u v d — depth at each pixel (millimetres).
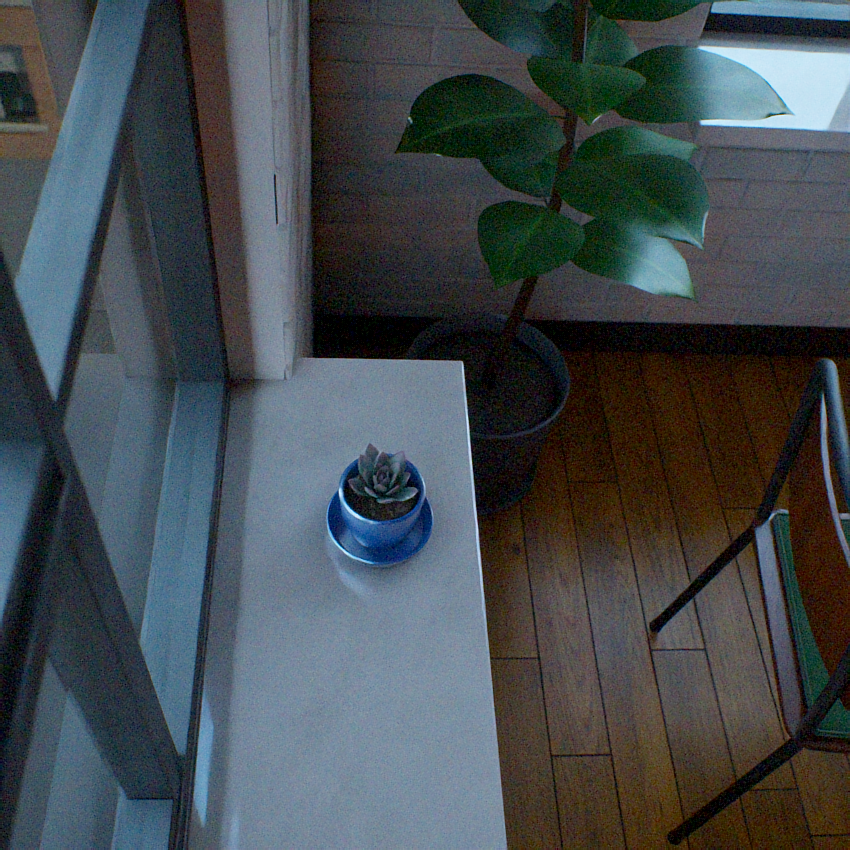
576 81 1242
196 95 920
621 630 1970
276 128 953
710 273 2250
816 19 1849
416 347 1983
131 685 678
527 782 1768
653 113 1357
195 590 1020
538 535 2089
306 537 1111
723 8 1840
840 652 1248
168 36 834
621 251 1617
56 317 546
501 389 1968
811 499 1329
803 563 1353
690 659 1945
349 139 1914
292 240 1193
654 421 2309
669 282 1595
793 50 1838
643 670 1921
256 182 1003
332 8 1697
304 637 1037
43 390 488
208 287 1067
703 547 2108
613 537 2103
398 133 1916
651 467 2226
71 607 581
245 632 1034
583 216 2096
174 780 865
